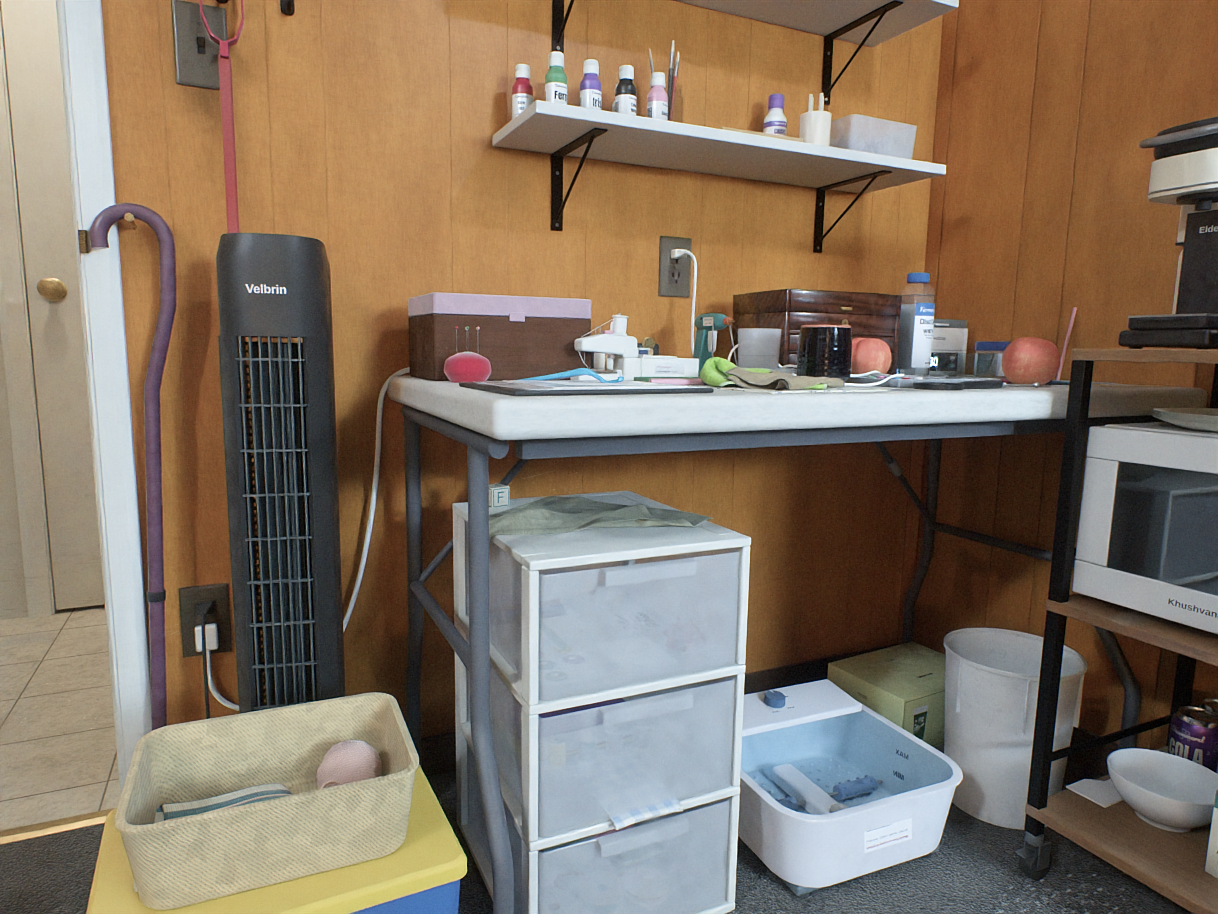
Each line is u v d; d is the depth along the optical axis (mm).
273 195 1190
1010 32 1559
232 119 1125
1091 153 1424
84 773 1414
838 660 1671
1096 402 1135
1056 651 1107
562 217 1387
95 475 1172
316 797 769
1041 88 1505
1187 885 983
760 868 1182
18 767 1431
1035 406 1079
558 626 1152
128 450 1144
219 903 755
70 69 1057
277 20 1160
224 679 1255
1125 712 1371
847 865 1113
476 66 1293
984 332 1646
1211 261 1052
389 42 1230
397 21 1231
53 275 2125
